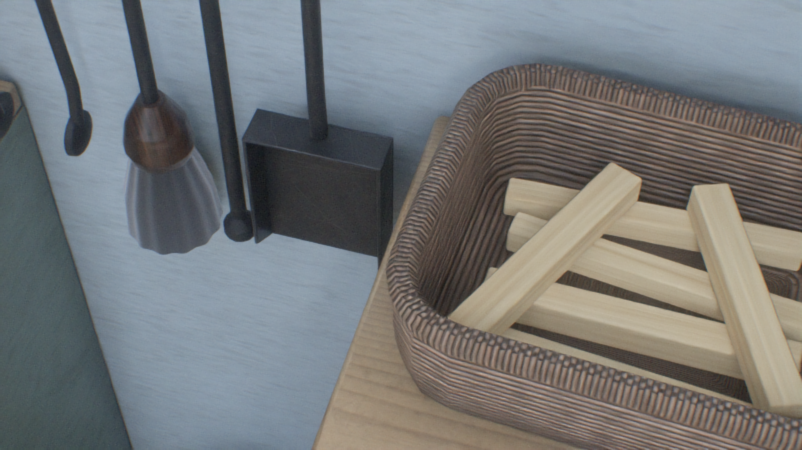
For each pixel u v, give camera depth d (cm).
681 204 77.1
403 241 66.5
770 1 70.6
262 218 89.1
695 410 60.6
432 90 83.1
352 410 70.2
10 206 97.3
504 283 68.8
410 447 68.8
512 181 76.4
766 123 71.7
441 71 81.6
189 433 130.0
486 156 76.6
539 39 77.3
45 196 102.6
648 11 73.4
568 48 77.2
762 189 74.6
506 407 66.4
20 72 93.5
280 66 85.4
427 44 80.2
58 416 115.0
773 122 71.8
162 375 122.3
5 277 99.1
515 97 74.9
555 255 70.1
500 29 77.5
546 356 62.2
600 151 76.6
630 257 72.9
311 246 99.8
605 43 76.1
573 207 72.5
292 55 84.3
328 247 99.3
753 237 73.9
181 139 84.9
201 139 93.6
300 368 114.2
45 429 112.9
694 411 60.6
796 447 59.9
